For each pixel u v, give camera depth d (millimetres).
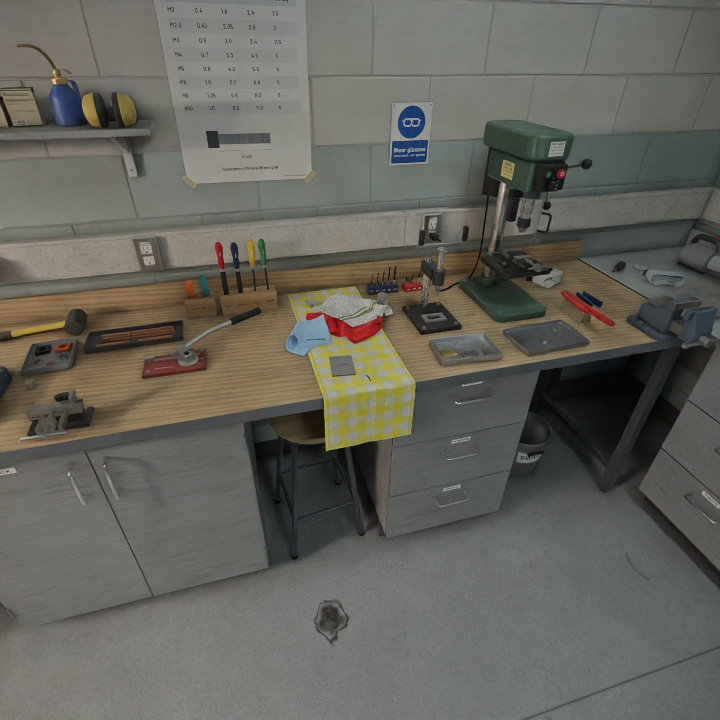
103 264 1531
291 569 1795
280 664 1520
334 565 1811
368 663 1525
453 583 1754
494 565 1817
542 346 1484
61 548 1355
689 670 1516
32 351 1428
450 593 1722
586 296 1762
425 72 1518
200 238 1569
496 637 1596
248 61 1368
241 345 1481
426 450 1564
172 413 1206
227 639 1582
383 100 1530
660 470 1887
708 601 1706
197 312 1612
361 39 1417
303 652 1551
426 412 1458
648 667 1522
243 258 1649
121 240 1504
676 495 1831
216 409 1221
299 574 1779
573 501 2076
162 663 1519
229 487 1405
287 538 1908
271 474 2191
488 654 1551
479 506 1853
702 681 1490
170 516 1405
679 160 1984
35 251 1453
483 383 1455
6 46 1208
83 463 1207
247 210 1608
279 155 1536
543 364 1435
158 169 1463
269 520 1979
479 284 1811
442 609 1673
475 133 1676
